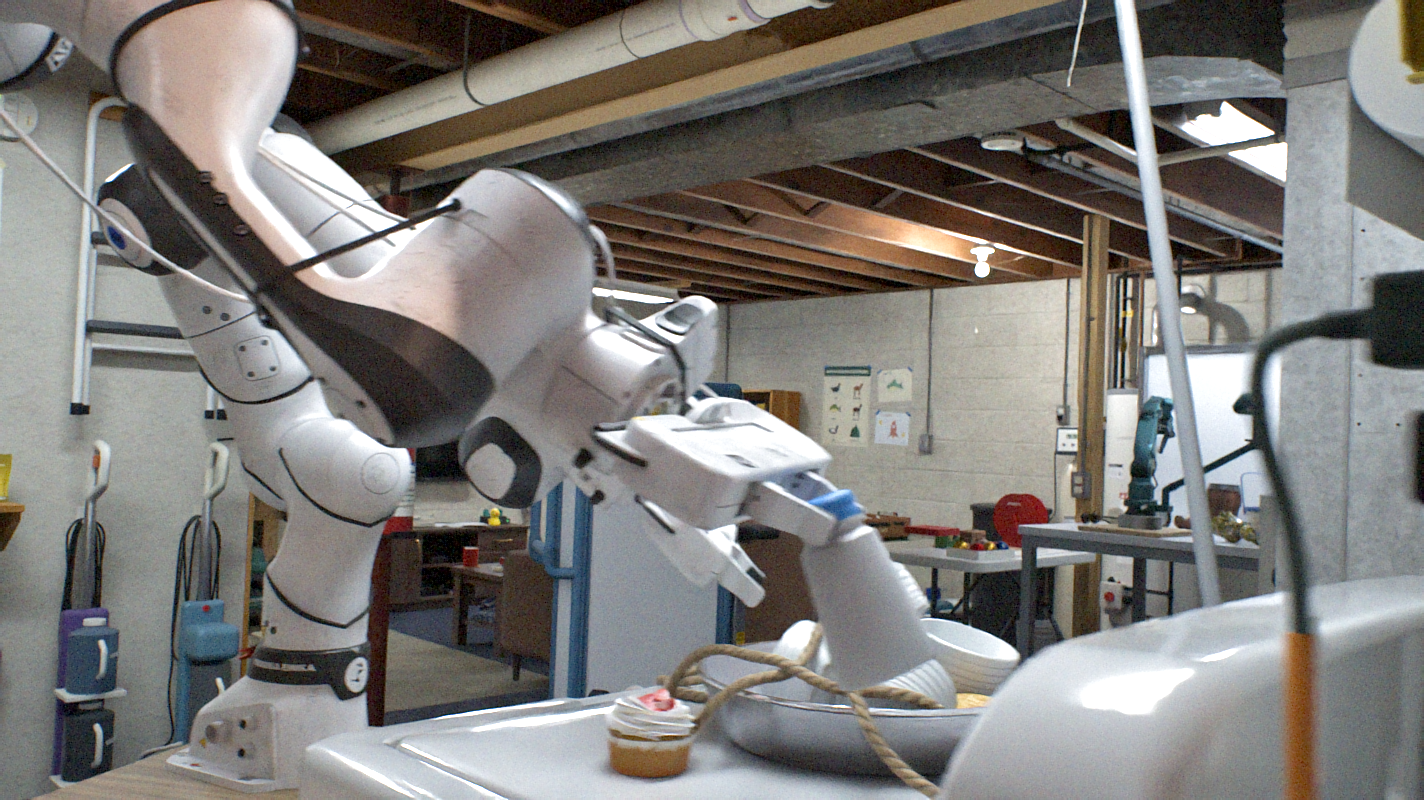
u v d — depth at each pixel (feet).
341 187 3.369
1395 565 6.428
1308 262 6.829
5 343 10.380
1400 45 2.720
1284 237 6.933
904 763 2.582
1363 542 6.549
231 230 2.021
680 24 8.147
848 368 26.416
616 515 11.415
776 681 2.868
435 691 16.590
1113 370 21.224
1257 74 8.018
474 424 3.387
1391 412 6.474
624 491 3.228
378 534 4.115
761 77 8.771
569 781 2.635
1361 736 1.860
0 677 10.373
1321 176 6.800
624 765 2.697
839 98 9.521
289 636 3.999
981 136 12.458
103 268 10.946
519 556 17.321
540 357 2.324
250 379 3.863
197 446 11.569
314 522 3.934
